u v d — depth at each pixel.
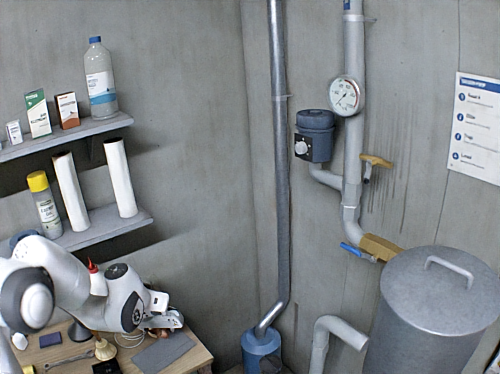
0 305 0.362
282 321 1.659
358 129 0.822
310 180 1.197
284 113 1.115
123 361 0.976
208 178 1.371
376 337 0.688
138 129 1.138
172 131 1.219
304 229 1.303
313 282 1.348
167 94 1.164
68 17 0.877
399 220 0.917
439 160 0.761
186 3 1.093
